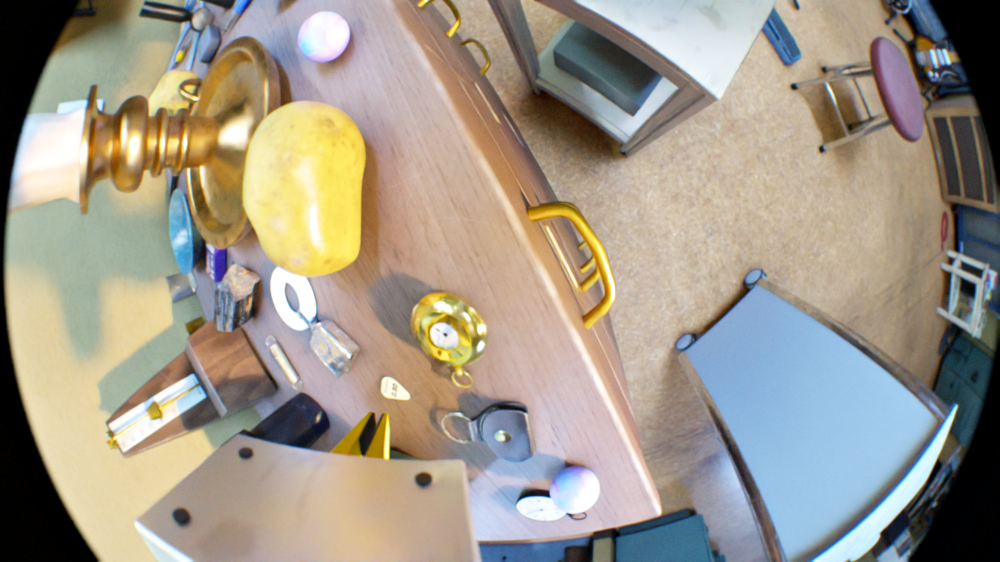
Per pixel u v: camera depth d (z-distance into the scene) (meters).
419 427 0.212
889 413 0.150
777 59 0.604
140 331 0.181
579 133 0.869
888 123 0.270
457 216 0.163
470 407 0.194
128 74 0.150
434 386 0.196
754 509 0.287
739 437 0.453
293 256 0.118
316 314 0.210
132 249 0.193
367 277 0.188
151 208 0.234
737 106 0.710
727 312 0.878
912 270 0.508
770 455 0.351
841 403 0.271
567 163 0.901
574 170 0.901
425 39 0.218
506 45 0.843
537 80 0.733
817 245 0.722
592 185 0.900
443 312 0.162
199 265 0.261
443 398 0.197
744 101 0.697
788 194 0.725
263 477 0.058
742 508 1.047
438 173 0.160
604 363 0.264
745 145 0.736
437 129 0.154
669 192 0.845
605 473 0.184
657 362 0.982
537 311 0.165
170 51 0.243
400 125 0.158
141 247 0.209
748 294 0.761
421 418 0.208
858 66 0.330
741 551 1.143
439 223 0.166
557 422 0.181
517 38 0.489
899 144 0.427
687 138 0.788
